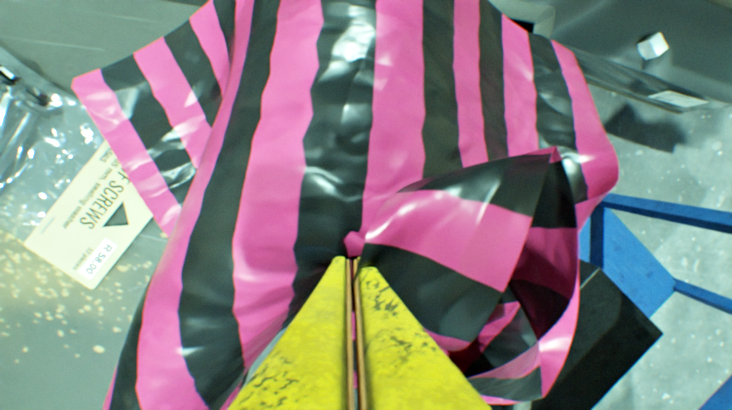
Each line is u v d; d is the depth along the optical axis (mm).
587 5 826
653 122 1082
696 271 1156
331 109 123
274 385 65
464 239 100
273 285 132
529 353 125
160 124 220
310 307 87
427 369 70
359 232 125
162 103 218
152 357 140
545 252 118
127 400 148
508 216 97
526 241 125
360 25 132
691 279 1158
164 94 218
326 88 125
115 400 153
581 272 829
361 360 73
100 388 240
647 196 1108
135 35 218
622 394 1180
